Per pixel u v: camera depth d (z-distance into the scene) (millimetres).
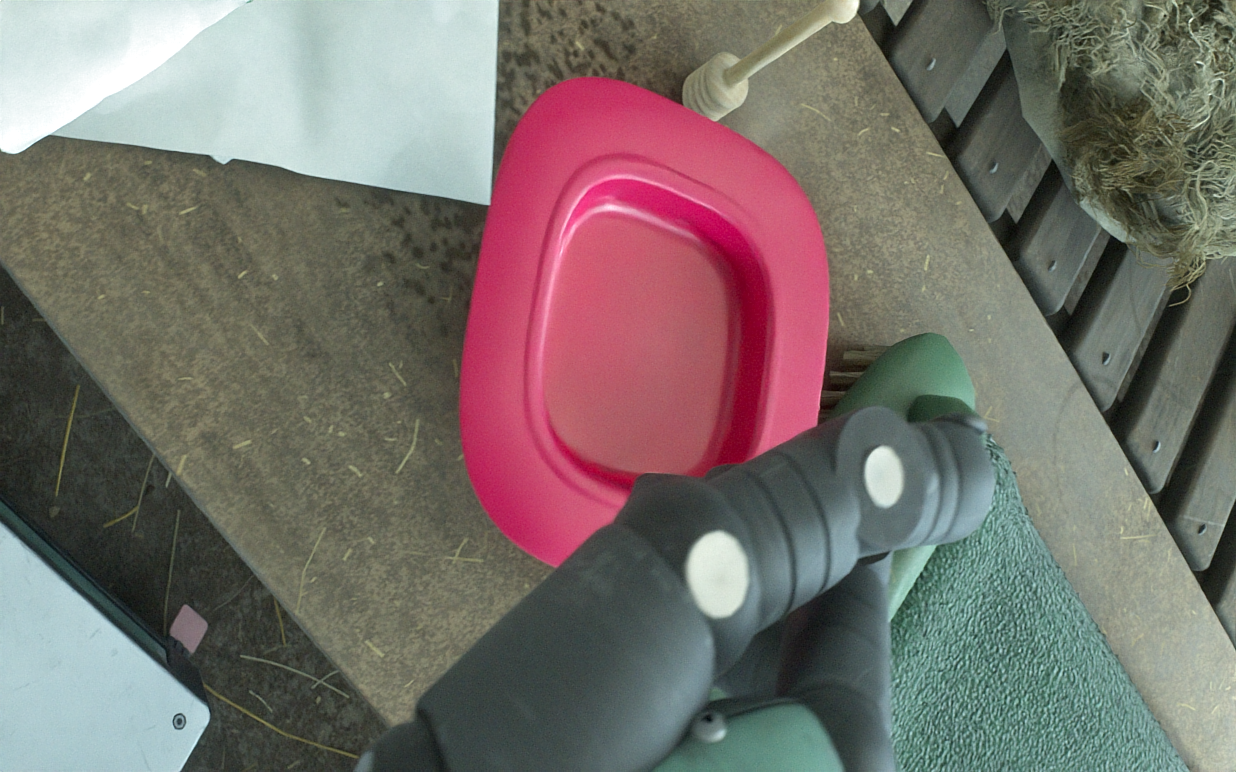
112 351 363
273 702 1145
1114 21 496
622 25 459
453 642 407
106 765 803
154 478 1111
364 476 397
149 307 369
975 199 549
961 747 484
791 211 378
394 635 397
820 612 209
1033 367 548
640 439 365
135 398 365
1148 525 578
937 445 213
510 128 433
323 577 388
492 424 325
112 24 349
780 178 377
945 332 524
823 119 501
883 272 510
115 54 350
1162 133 503
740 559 183
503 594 417
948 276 527
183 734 830
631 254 369
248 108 383
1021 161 556
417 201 414
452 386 415
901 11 1339
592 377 359
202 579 1124
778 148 489
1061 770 510
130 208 369
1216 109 511
